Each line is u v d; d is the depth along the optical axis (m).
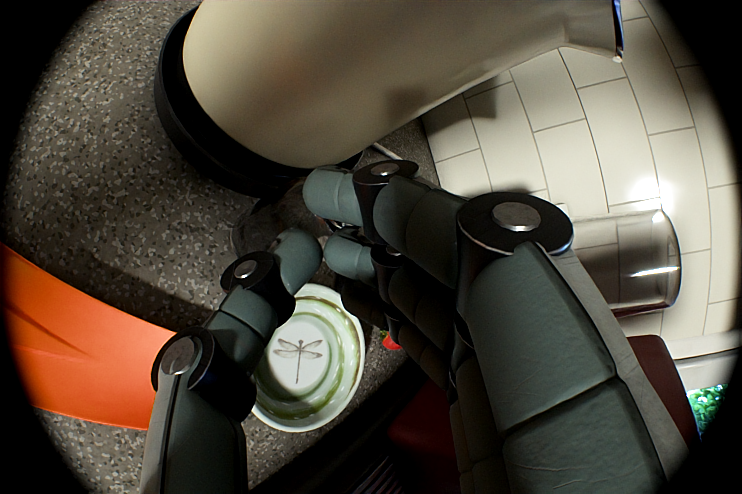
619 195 0.222
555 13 0.054
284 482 0.123
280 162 0.138
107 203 0.088
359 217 0.053
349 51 0.076
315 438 0.160
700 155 0.135
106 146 0.086
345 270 0.068
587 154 0.236
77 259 0.073
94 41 0.066
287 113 0.103
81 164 0.075
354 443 0.155
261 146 0.122
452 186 0.362
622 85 0.181
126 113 0.093
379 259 0.059
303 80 0.087
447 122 0.340
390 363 0.236
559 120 0.247
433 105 0.120
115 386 0.073
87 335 0.068
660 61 0.134
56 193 0.064
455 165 0.351
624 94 0.183
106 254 0.086
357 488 0.124
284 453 0.139
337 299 0.171
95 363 0.068
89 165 0.079
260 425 0.133
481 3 0.056
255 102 0.097
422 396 0.192
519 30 0.065
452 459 0.128
